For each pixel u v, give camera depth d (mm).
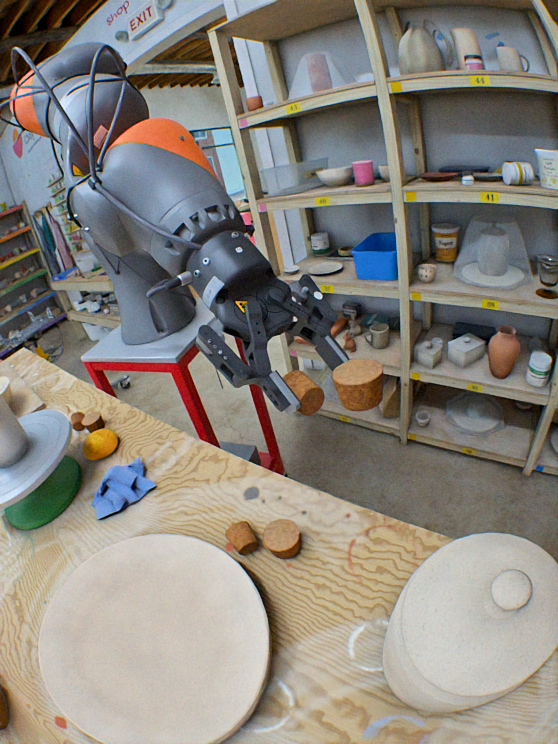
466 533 1148
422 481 1416
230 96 1145
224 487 511
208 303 320
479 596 159
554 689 140
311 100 1000
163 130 318
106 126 357
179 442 620
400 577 336
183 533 451
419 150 1194
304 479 1590
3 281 4020
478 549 191
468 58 677
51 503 515
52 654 269
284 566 383
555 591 142
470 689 120
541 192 748
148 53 1665
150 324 923
